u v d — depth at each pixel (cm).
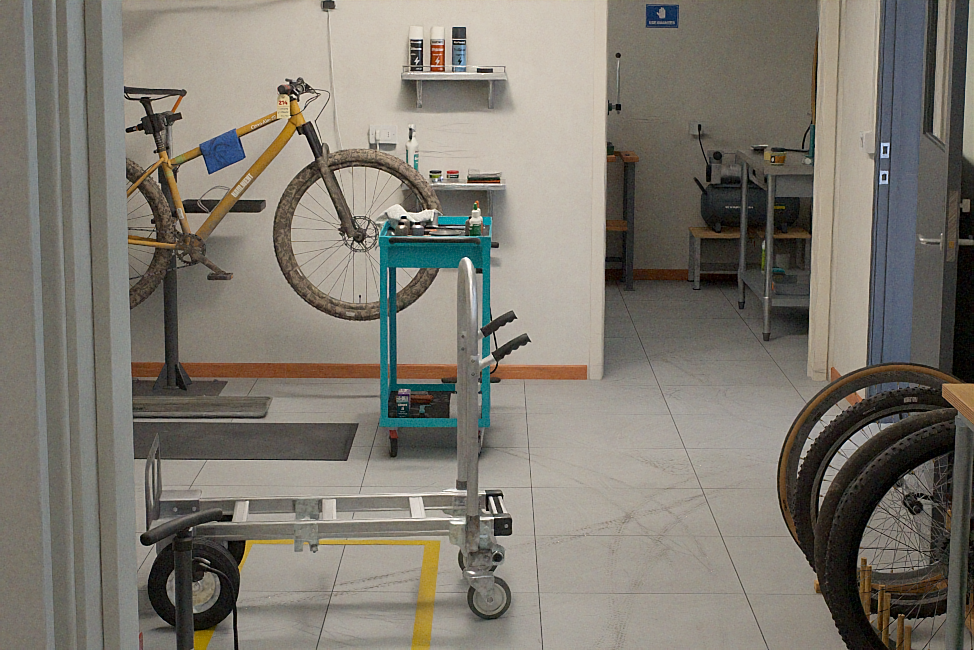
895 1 758.0
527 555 598.3
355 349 872.0
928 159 623.0
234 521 535.3
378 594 558.4
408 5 845.4
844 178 846.8
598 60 848.2
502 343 871.4
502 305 868.4
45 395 102.1
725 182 1150.0
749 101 1163.3
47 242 100.7
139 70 850.4
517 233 862.7
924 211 632.6
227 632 524.2
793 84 1161.5
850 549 449.2
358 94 852.1
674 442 751.2
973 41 618.2
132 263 865.3
